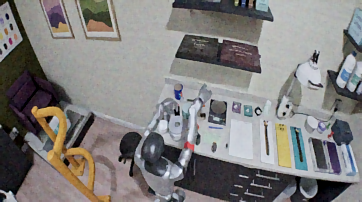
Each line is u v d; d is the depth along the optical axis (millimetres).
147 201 1868
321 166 995
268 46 1172
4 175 1553
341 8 770
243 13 884
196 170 1476
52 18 1694
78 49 1892
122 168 2145
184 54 1189
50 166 2137
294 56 1129
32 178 1983
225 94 1570
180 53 1194
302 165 1060
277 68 1246
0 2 1488
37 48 2219
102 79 2084
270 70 1281
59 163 1122
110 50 1732
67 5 1525
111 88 2131
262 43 1177
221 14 1164
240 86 1481
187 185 1759
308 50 1053
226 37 1258
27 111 2047
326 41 949
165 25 1366
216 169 1358
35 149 2115
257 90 1440
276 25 1057
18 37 1947
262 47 1196
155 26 1400
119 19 1461
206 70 1505
